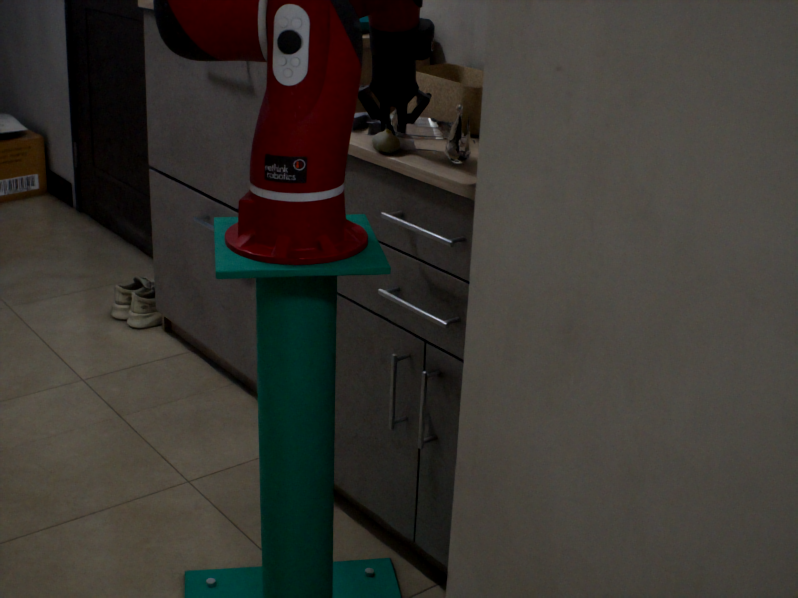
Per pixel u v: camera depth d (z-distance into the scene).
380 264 1.432
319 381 1.552
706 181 0.879
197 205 2.617
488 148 1.087
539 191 1.042
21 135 4.146
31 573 1.924
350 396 2.028
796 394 0.851
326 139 1.406
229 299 2.587
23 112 4.347
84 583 1.908
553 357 1.078
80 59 3.713
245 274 1.392
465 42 2.090
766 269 0.850
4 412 2.504
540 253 1.060
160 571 1.959
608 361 1.017
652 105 0.907
